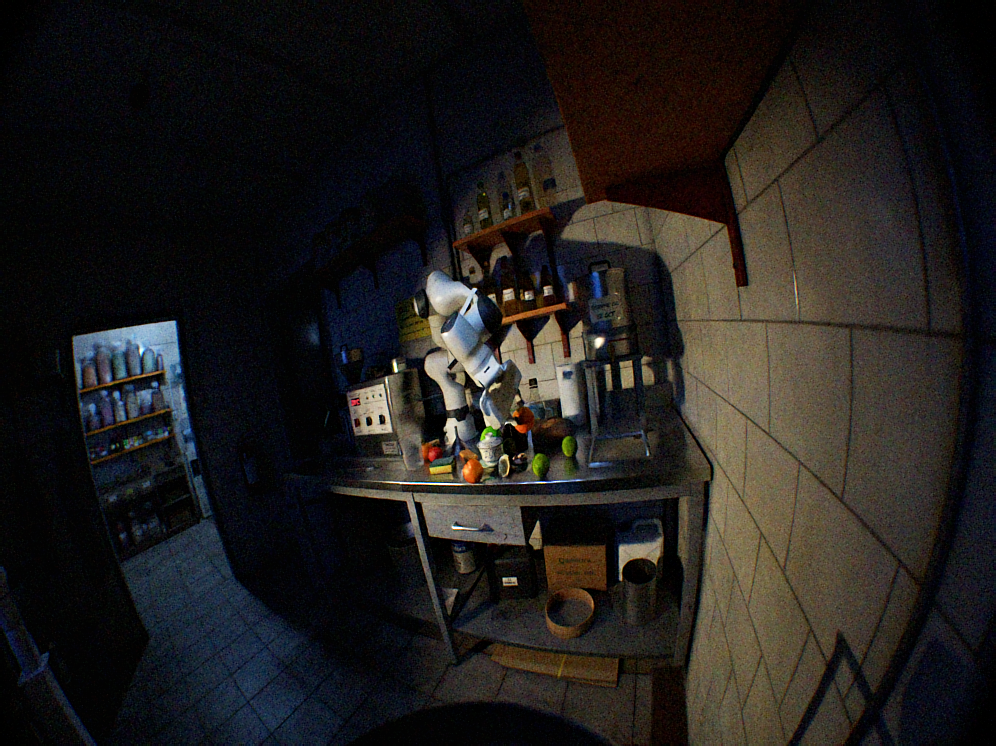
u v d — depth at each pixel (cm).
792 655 20.7
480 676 116.3
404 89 151.6
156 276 152.0
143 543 237.1
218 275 208.8
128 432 258.4
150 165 97.5
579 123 27.8
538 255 138.3
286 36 86.0
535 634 112.2
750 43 12.8
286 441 264.9
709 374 65.1
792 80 13.2
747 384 42.0
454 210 152.1
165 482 287.3
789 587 25.1
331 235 168.1
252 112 118.0
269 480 248.0
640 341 125.1
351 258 169.9
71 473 76.9
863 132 7.7
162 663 95.4
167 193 127.7
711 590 62.4
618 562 125.5
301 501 161.7
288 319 270.1
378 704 104.6
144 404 277.8
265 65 94.7
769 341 32.3
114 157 70.7
